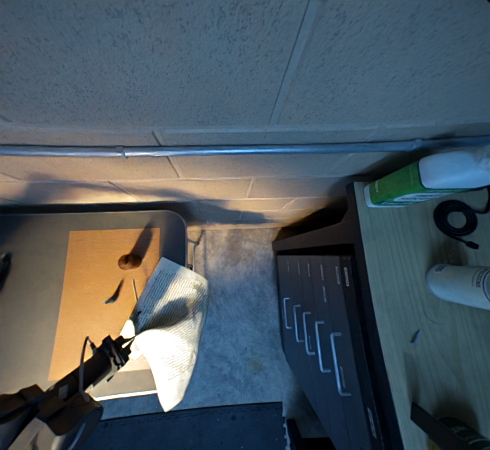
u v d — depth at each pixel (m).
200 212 0.915
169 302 0.606
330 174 0.516
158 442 1.270
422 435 0.405
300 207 0.884
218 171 0.470
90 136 0.319
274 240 1.524
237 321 1.413
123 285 0.611
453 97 0.279
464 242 0.469
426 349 0.431
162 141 0.345
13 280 0.604
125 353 0.436
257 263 1.489
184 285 0.618
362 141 0.373
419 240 0.471
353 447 0.604
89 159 0.391
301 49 0.201
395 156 0.434
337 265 0.623
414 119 0.316
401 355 0.427
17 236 0.626
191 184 0.548
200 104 0.260
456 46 0.211
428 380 0.421
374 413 0.506
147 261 0.626
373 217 0.477
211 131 0.319
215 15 0.169
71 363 0.571
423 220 0.480
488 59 0.228
